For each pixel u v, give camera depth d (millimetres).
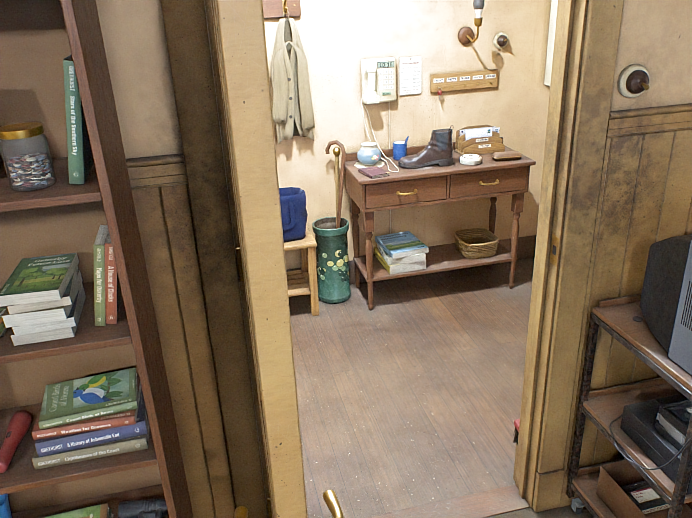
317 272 3630
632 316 1815
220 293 1585
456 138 3575
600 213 1771
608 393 2015
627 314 1827
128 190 1369
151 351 1386
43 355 1215
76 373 1564
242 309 1621
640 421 1765
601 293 1885
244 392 1717
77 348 1226
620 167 1726
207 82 1379
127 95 1369
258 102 557
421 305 3568
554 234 1811
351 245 3763
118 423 1365
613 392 2019
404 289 3755
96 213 1422
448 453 2472
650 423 1755
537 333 1965
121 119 1385
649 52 1623
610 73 1600
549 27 3513
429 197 3314
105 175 1108
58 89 1304
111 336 1246
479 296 3637
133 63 1347
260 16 530
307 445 2547
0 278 1428
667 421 1686
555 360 1938
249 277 624
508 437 2541
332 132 3464
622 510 1930
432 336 3263
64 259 1328
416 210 3774
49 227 1409
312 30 3229
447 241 3909
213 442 1766
